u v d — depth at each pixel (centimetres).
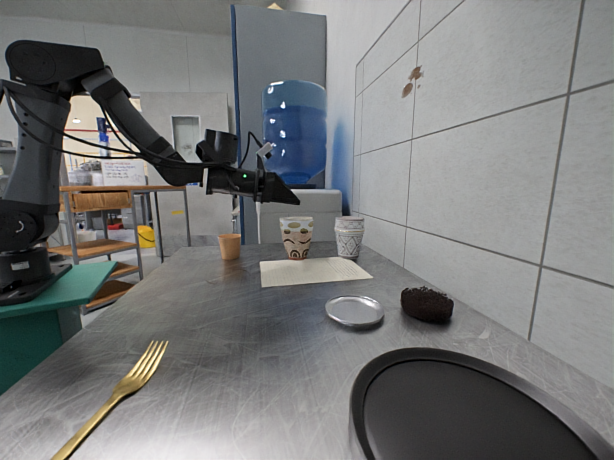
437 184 49.4
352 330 35.2
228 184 55.3
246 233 131.3
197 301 43.9
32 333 43.9
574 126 27.6
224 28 312.5
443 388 23.2
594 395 24.3
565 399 23.8
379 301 43.9
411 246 58.6
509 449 17.8
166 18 293.2
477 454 17.5
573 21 27.4
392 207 66.5
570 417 19.8
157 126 322.6
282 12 117.5
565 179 28.6
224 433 20.6
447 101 46.1
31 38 294.0
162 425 21.3
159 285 50.8
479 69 39.2
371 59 75.8
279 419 21.9
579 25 26.9
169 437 20.3
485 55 38.1
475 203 40.8
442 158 47.8
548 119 30.1
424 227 53.7
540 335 31.7
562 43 28.5
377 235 75.6
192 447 19.5
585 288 27.1
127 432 20.7
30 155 41.6
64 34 299.1
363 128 83.2
